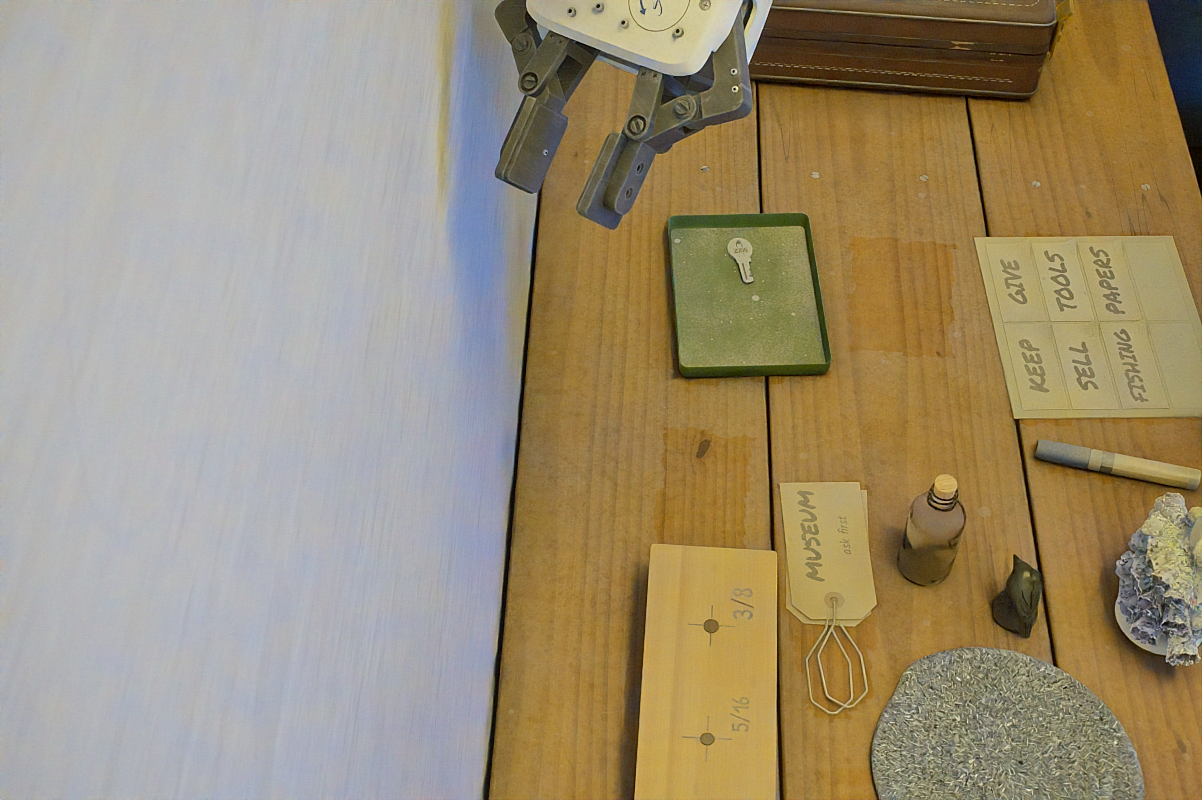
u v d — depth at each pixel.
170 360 0.331
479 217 0.950
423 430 0.729
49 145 0.261
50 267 0.263
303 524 0.470
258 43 0.398
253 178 0.397
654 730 1.074
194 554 0.354
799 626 1.168
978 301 1.366
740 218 1.411
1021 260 1.393
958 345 1.335
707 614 1.130
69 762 0.279
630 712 1.125
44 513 0.263
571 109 1.517
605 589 1.188
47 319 0.262
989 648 1.149
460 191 0.847
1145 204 1.439
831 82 1.522
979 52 1.479
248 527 0.403
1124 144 1.488
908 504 1.235
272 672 0.435
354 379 0.547
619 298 1.368
